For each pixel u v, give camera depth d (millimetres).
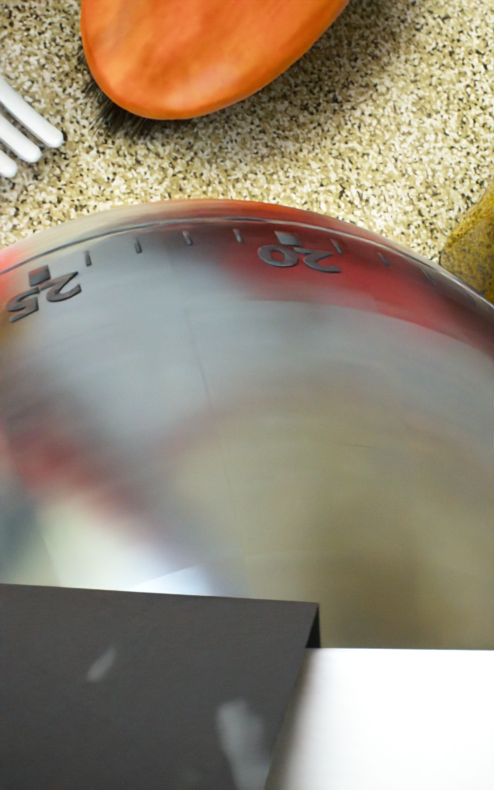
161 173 481
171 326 117
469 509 108
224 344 115
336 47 511
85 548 105
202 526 104
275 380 112
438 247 501
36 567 105
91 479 108
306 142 498
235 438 108
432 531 106
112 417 111
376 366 115
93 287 123
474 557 106
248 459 107
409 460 109
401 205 501
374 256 131
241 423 109
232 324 117
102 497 107
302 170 495
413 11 523
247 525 104
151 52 448
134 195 477
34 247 135
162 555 103
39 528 107
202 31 451
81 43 486
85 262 128
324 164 498
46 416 113
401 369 115
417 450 110
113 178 476
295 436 108
